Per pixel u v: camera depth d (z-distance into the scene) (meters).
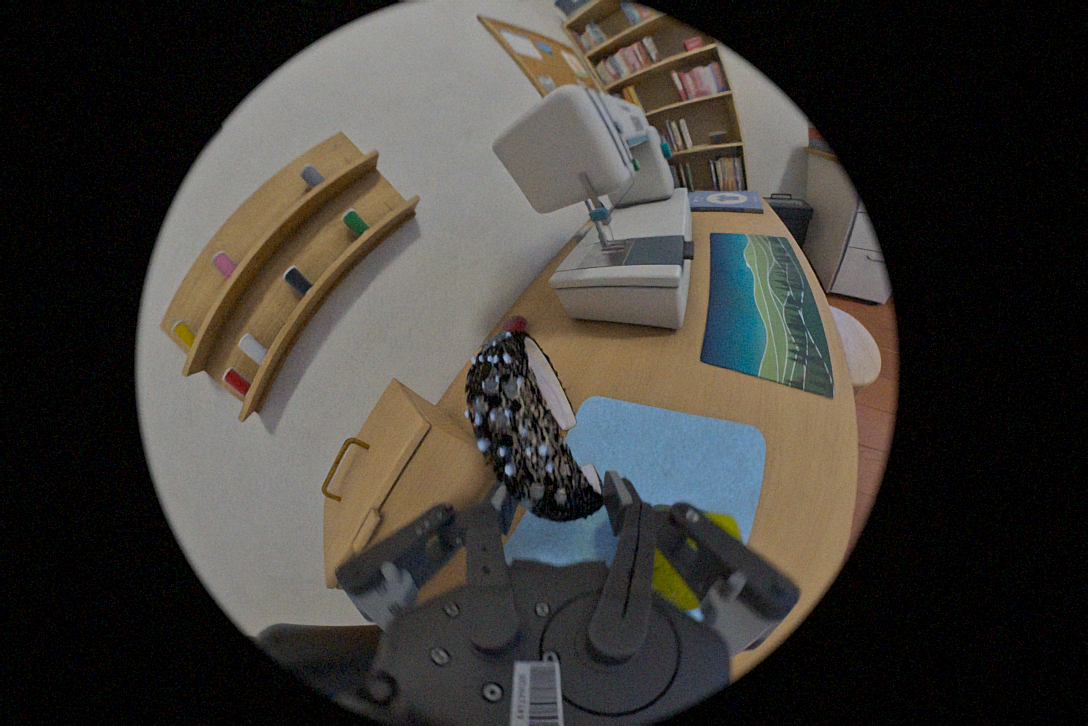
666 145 0.177
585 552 0.130
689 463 0.127
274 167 0.098
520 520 0.183
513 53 0.208
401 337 0.357
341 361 0.288
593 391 0.234
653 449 0.155
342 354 0.288
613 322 0.278
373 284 0.299
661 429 0.160
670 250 0.180
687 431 0.143
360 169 0.185
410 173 0.269
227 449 0.129
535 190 0.175
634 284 0.195
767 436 0.090
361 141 0.179
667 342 0.209
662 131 0.694
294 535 0.211
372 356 0.326
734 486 0.090
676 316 0.187
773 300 0.128
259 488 0.171
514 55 0.216
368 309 0.304
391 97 0.159
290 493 0.221
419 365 0.392
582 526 0.147
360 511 0.142
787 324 0.107
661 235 0.200
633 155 0.214
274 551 0.163
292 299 0.199
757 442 0.093
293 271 0.171
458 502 0.210
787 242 0.125
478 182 0.364
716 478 0.104
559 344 0.316
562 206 0.182
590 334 0.291
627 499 0.074
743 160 0.415
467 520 0.075
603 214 0.151
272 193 0.115
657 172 0.216
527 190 0.179
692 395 0.159
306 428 0.252
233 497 0.122
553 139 0.113
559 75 0.345
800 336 0.091
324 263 0.222
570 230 0.592
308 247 0.195
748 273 0.166
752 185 0.550
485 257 0.432
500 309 0.490
